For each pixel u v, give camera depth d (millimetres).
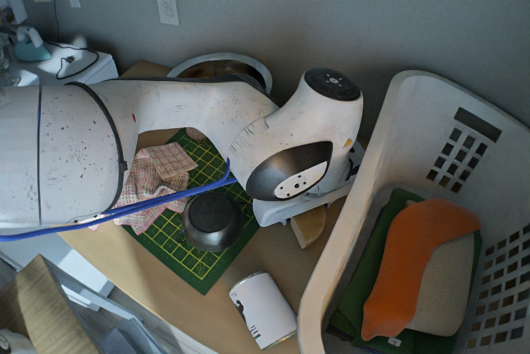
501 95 437
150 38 826
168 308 492
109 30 879
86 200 190
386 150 530
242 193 627
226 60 707
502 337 419
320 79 329
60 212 180
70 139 169
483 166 509
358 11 495
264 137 327
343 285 517
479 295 485
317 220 566
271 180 326
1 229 637
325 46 595
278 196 354
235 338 466
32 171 151
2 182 137
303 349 235
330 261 283
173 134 722
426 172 599
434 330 382
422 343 406
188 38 761
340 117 327
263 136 327
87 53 839
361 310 446
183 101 335
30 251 774
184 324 477
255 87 379
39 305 527
